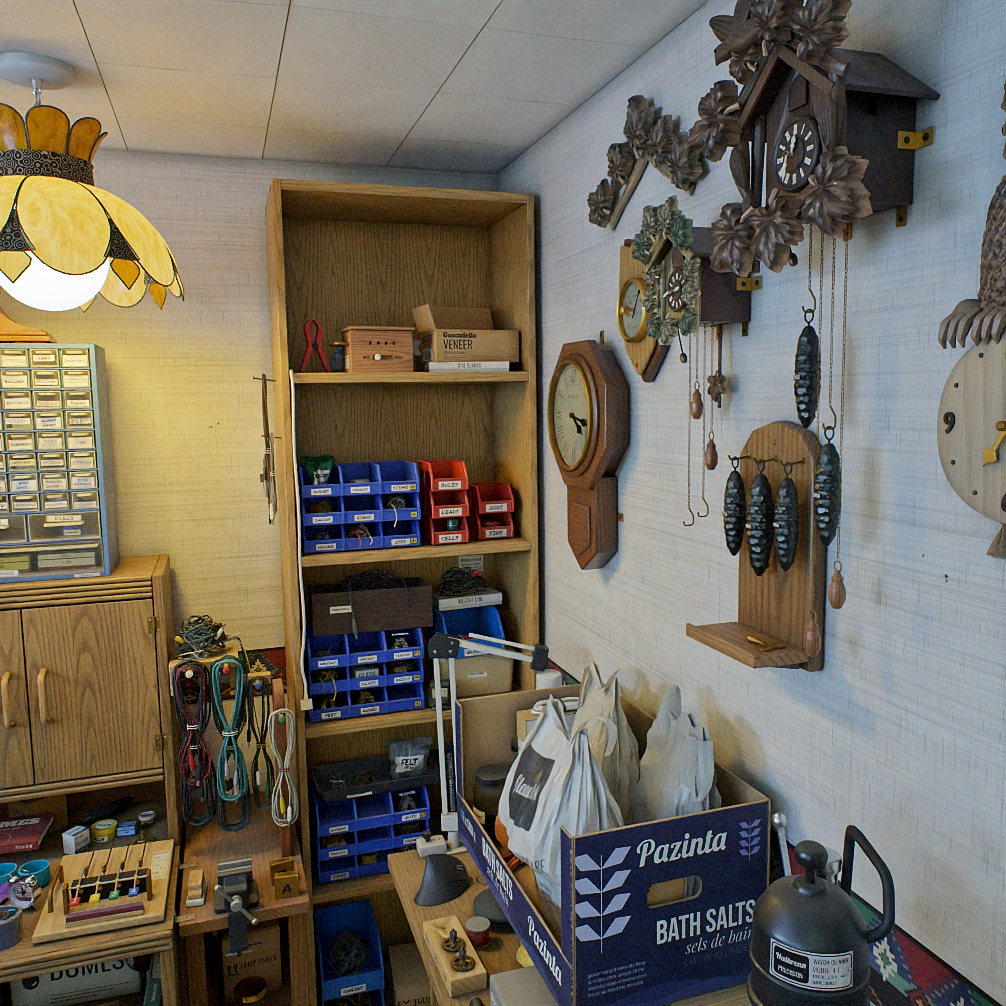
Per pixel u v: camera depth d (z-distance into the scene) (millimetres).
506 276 2169
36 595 1802
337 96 1699
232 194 2116
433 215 2120
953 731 941
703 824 1179
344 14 1341
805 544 1125
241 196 2122
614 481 1699
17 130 1446
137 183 2048
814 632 1055
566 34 1429
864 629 1064
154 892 1722
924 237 944
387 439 2255
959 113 892
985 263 814
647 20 1381
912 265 962
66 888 1646
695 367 1408
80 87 1621
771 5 918
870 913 1080
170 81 1597
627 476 1665
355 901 2358
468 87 1665
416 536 2038
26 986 1878
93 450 1829
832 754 1134
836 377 1089
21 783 1828
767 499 1162
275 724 1884
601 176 1706
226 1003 1990
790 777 1222
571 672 1991
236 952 1747
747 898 1216
